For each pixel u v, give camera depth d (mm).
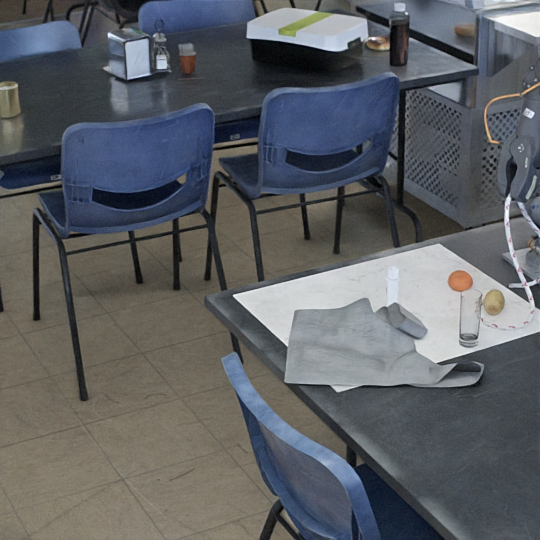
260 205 4902
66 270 3596
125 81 3957
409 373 2292
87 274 4386
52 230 3669
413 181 4631
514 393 2249
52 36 4337
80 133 3370
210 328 4019
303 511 2184
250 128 4388
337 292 2617
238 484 3258
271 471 2271
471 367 2336
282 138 3699
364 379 2287
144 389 3691
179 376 3755
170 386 3704
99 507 3175
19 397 3659
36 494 3227
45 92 3879
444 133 4450
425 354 2380
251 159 4090
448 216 4467
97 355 3875
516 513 1931
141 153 3471
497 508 1945
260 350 2412
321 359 2358
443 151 4408
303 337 2441
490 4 4063
